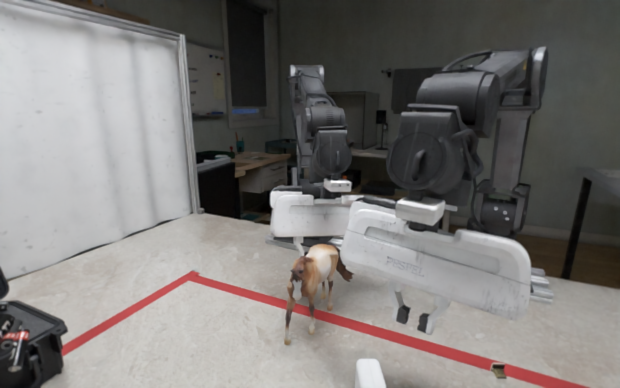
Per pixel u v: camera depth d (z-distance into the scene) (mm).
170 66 1026
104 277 725
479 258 332
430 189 302
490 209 669
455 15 2873
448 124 287
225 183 1514
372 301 637
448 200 342
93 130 834
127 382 448
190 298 646
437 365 479
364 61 3288
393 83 3107
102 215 884
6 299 642
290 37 3555
